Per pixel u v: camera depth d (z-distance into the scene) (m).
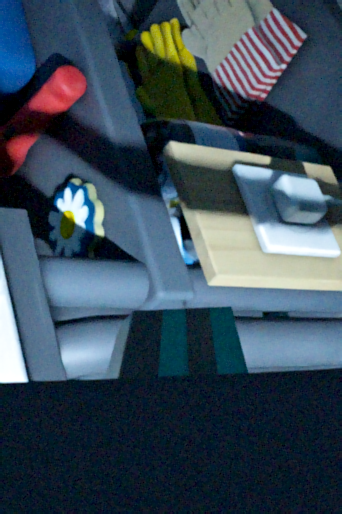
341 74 1.023
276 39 1.096
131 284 0.640
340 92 1.023
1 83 0.822
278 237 0.704
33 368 0.321
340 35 1.029
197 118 1.246
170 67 1.288
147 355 0.095
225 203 0.708
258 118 1.143
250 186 0.722
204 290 0.679
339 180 1.017
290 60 1.097
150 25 1.369
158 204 0.688
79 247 0.719
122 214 0.685
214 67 1.174
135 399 0.051
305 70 1.074
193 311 0.115
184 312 0.114
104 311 0.699
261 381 0.053
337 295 0.763
